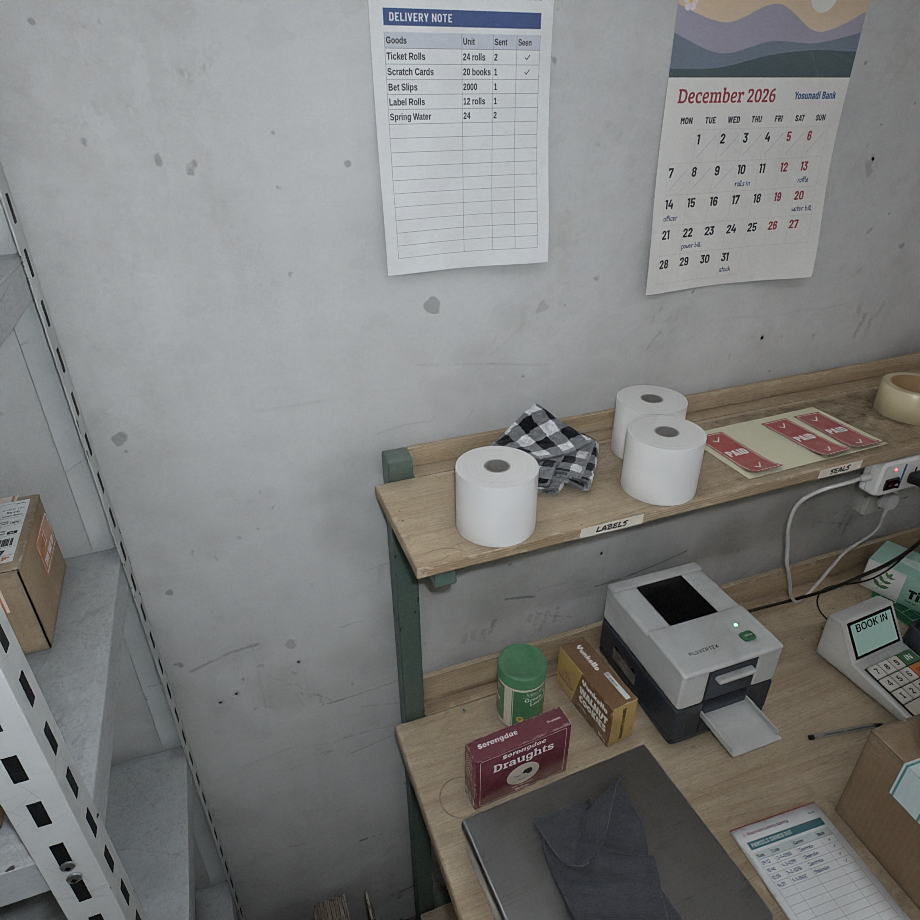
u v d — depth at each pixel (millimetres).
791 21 824
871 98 922
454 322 849
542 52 734
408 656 1031
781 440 959
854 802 920
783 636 1266
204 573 888
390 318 815
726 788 992
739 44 813
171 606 893
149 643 851
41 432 729
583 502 820
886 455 928
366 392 850
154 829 881
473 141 750
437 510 806
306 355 798
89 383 724
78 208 645
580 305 907
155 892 812
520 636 1186
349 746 1156
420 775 1014
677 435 806
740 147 880
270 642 984
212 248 705
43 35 577
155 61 614
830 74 879
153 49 609
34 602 637
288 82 660
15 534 656
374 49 673
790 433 976
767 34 820
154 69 616
